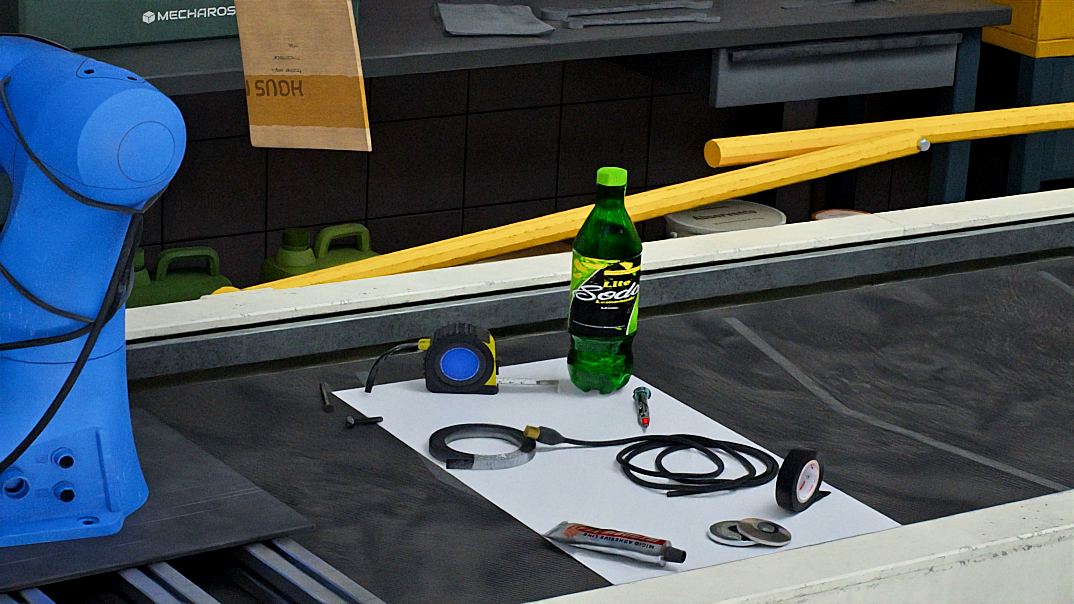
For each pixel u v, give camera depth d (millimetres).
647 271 2754
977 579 2021
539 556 2081
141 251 4119
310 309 2511
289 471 2232
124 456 2006
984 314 2727
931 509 2206
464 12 4250
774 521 2166
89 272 1933
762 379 2506
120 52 3935
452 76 4852
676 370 2521
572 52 4142
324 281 2649
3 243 1920
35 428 1831
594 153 5069
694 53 4400
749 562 1965
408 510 2161
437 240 4955
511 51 4085
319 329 2499
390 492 2196
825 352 2590
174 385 2514
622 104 5063
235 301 2513
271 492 2185
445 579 2031
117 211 1873
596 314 2403
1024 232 2919
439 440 2287
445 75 4844
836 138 2962
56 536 1958
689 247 2747
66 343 1948
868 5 4520
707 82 4379
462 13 4247
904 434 2376
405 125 4836
